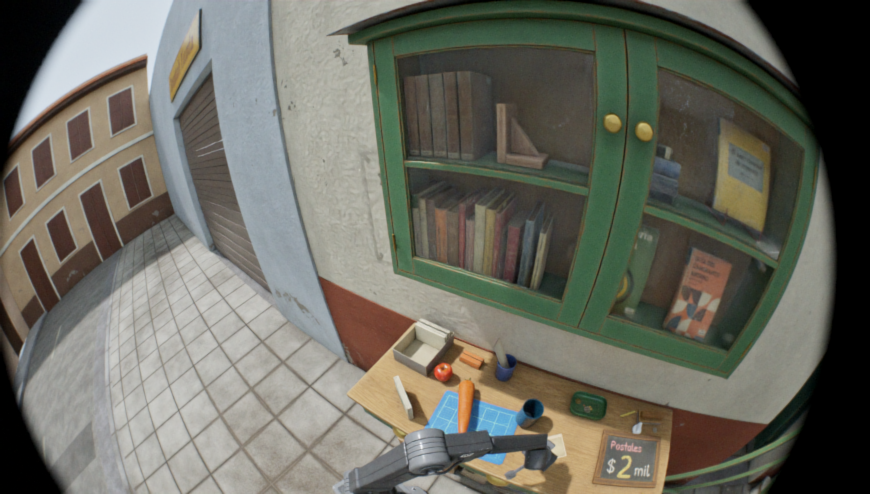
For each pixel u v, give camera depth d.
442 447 0.383
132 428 1.170
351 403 1.804
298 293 1.996
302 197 1.351
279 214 1.562
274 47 0.918
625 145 0.342
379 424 1.654
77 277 3.797
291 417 1.676
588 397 0.824
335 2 0.650
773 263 0.164
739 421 0.349
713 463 0.458
